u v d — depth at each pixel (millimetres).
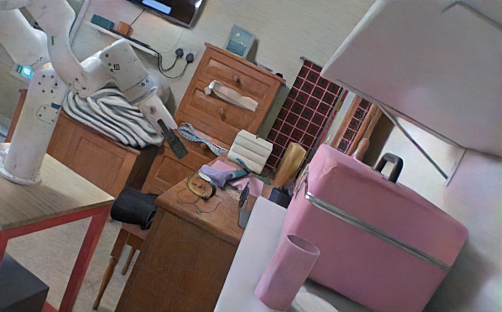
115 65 873
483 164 555
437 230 427
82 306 1561
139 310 981
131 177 2420
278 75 2461
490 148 494
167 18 2680
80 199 1069
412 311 441
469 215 531
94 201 1102
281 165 1697
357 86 601
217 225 926
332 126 2595
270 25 2627
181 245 946
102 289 1559
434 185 695
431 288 434
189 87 2280
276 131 2656
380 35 278
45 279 1595
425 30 220
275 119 2708
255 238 519
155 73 2464
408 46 268
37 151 981
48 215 911
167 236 947
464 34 193
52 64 861
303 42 2624
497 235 445
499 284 399
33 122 947
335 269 447
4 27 868
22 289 1116
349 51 386
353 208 436
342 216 438
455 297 469
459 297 460
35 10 829
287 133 2652
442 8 178
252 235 524
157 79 2404
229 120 2288
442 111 435
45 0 823
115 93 2335
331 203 439
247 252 461
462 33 194
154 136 2325
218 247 939
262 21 2628
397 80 403
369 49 336
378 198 432
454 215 574
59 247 1872
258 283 378
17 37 884
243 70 2241
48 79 920
